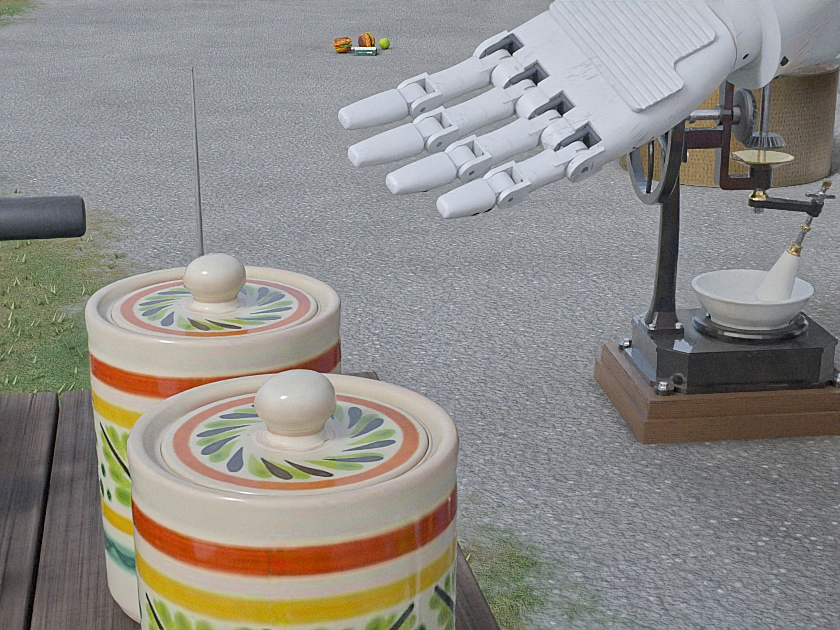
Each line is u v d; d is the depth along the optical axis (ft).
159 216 15.491
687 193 16.600
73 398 2.042
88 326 1.362
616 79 2.048
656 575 7.631
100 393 1.363
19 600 1.482
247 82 25.183
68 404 2.019
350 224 15.148
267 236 14.652
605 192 16.650
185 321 1.362
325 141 19.751
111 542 1.415
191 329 1.340
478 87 2.114
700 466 9.022
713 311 9.793
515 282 13.029
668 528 8.175
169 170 17.848
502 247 14.232
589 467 9.006
